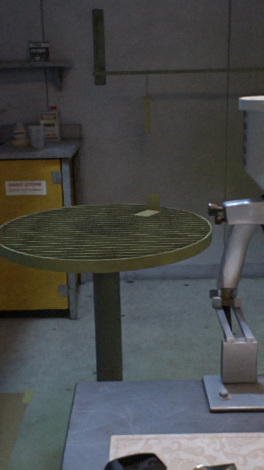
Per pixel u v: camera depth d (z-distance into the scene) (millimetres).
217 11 3230
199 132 3403
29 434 2106
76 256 1308
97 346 1626
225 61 3299
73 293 3026
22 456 1988
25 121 3380
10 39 3262
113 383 767
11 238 1476
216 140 3416
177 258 1344
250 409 697
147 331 2911
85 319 3070
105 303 1575
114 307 1585
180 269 3624
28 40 3263
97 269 1282
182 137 3410
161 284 3554
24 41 3265
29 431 2123
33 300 3035
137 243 1413
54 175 2858
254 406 698
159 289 3473
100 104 3357
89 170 3458
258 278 3624
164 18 3237
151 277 3637
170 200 3510
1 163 2843
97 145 3419
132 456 596
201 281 3591
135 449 632
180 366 2558
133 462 599
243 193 3502
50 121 3233
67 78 3318
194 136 3409
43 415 2218
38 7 3219
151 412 700
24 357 2674
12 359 2659
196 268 3623
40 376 2503
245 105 749
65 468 606
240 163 3453
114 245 1391
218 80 3326
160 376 2478
